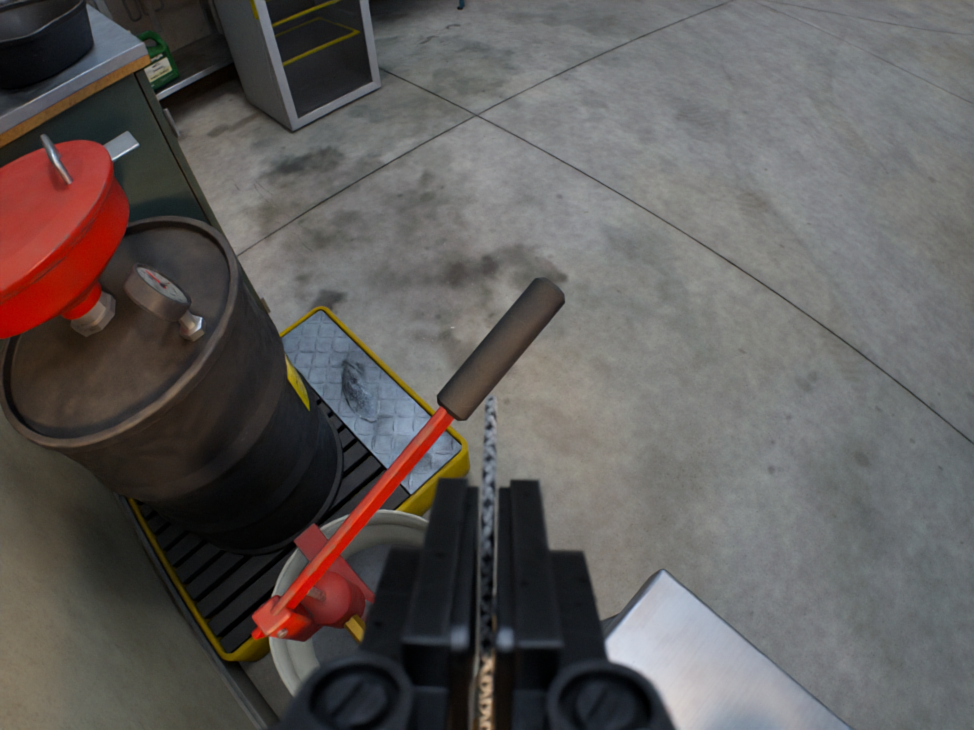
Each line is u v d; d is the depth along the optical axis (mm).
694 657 299
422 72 2266
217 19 2286
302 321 1317
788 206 1749
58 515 731
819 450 1233
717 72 2313
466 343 1425
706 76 2281
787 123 2073
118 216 506
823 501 1159
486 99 2115
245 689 902
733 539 1122
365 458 1134
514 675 52
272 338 780
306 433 894
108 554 812
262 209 1751
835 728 266
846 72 2448
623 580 1083
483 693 88
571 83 2196
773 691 283
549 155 1886
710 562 1096
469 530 74
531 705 51
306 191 1796
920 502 1138
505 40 2454
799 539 1112
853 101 2252
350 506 1055
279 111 1967
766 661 294
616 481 1208
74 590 623
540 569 63
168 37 2161
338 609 437
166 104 2252
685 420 1290
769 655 976
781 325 1452
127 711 527
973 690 888
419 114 2056
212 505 751
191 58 2114
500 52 2373
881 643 962
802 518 1139
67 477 863
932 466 1190
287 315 1488
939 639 951
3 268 399
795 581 1059
